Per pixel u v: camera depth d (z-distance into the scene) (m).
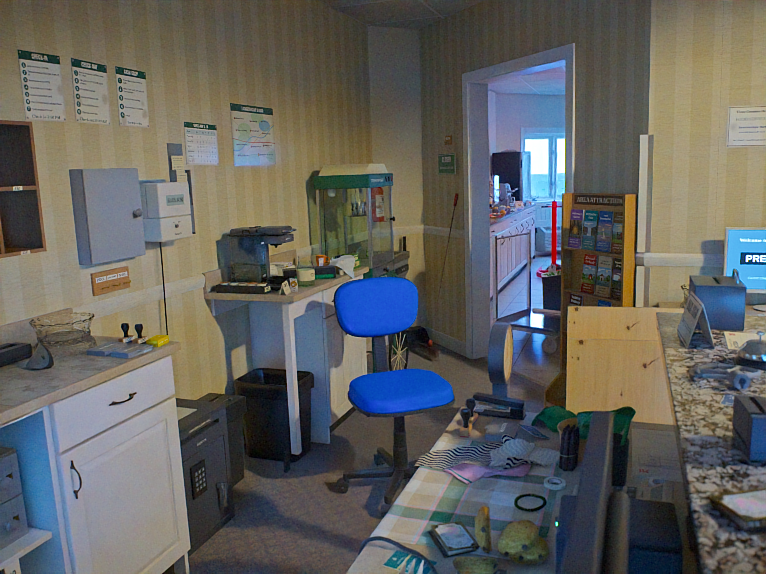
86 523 1.927
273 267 3.610
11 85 2.166
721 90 3.141
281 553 2.542
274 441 3.348
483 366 4.873
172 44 2.938
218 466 2.711
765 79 3.069
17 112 2.192
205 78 3.177
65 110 2.384
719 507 0.724
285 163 3.948
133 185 2.638
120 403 2.044
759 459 0.834
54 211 2.352
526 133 10.362
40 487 1.847
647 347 2.360
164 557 2.257
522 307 6.872
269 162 3.766
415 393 2.778
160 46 2.862
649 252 3.359
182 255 3.051
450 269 5.246
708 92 3.162
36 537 1.828
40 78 2.271
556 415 1.725
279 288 3.179
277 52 3.820
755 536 0.670
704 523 0.700
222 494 2.698
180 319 3.049
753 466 0.826
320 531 2.692
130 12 2.680
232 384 3.471
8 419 1.629
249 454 3.424
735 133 3.149
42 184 2.299
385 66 5.225
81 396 1.893
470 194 4.862
